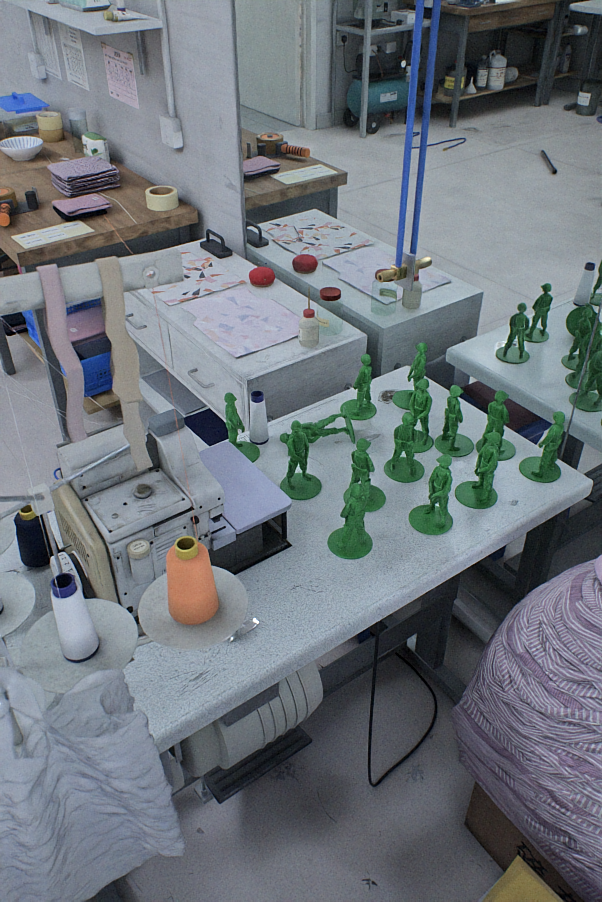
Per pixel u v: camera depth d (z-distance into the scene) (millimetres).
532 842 1459
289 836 1732
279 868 1679
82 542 1177
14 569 1344
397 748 1898
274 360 1936
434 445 1618
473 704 1461
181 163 2620
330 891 1642
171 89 2481
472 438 1637
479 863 1686
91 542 1151
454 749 1896
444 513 1401
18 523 1290
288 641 1216
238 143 2264
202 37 2238
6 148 2957
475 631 2125
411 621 1791
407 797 1801
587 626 1228
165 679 1162
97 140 2910
